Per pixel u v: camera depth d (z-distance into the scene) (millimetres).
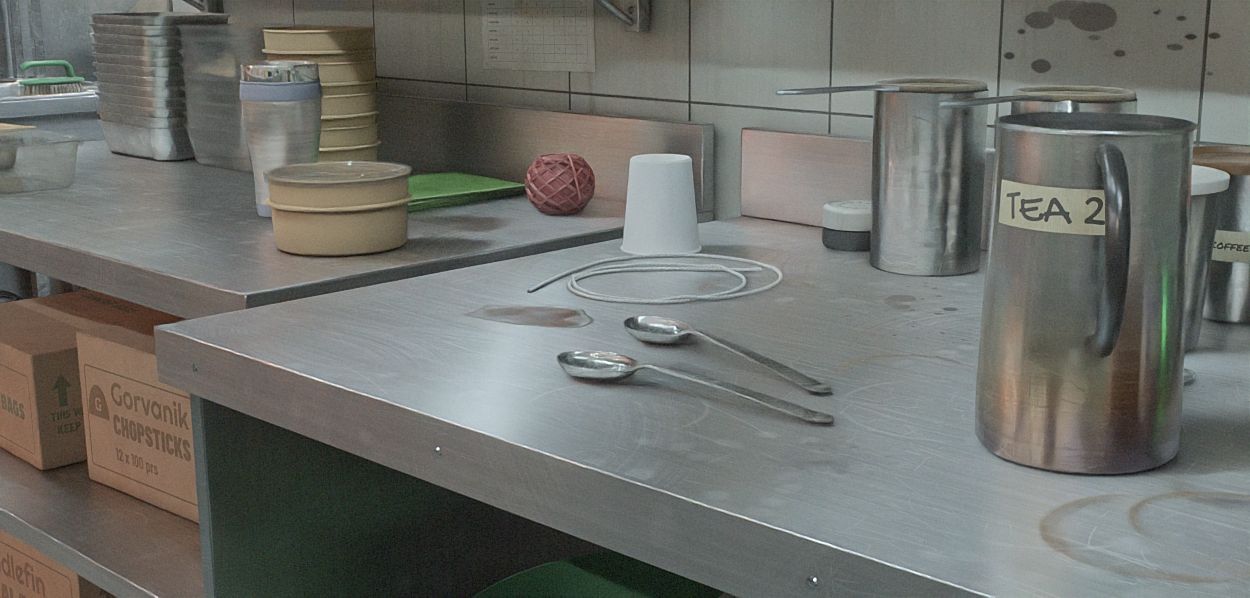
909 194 1313
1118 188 731
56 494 1867
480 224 1602
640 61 1752
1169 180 782
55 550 1723
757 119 1643
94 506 1825
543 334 1122
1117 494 780
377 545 1322
